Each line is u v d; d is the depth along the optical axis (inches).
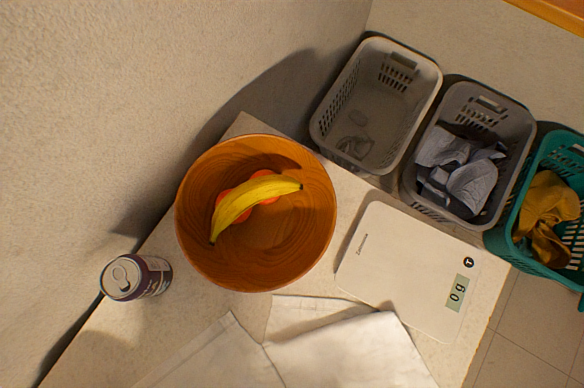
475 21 42.00
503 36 41.71
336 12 35.61
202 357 20.13
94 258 19.28
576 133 48.62
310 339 19.99
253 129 24.44
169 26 14.96
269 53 25.94
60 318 19.39
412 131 46.22
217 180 21.64
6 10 9.18
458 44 46.34
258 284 18.52
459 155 48.38
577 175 51.73
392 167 44.69
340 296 21.37
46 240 15.11
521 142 47.54
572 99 44.14
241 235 21.90
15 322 16.13
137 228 21.90
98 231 18.26
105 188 16.89
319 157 23.96
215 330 20.57
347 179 23.55
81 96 12.77
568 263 46.82
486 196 45.82
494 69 46.70
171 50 15.90
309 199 21.72
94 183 15.97
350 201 23.11
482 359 47.44
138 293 17.32
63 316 19.56
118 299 17.09
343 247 22.23
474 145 54.55
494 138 53.84
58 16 10.48
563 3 19.92
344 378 19.96
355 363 20.21
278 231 22.03
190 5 15.45
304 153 20.35
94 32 11.86
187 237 19.13
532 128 46.81
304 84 39.12
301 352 19.86
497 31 41.56
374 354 20.29
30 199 13.16
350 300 21.32
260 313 20.97
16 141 11.40
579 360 47.71
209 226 21.08
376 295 20.76
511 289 50.20
